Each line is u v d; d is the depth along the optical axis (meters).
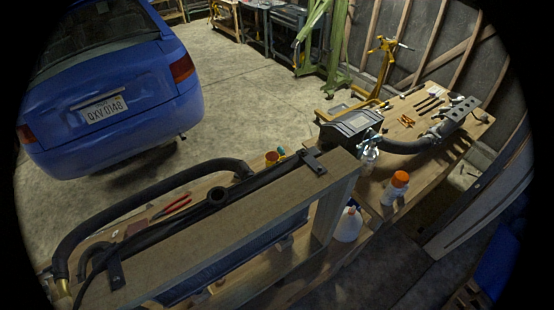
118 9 2.251
